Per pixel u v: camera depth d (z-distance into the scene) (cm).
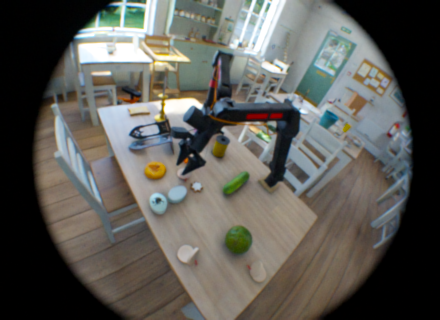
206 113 51.0
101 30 193.2
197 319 61.4
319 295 119.3
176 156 83.1
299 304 111.4
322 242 160.3
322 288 124.4
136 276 98.3
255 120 53.8
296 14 377.5
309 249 149.7
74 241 98.3
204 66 294.2
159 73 286.3
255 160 99.8
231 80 408.9
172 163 79.1
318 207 194.0
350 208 210.5
